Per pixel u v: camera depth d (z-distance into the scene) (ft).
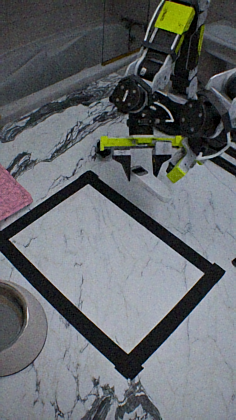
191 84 3.034
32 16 6.844
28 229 2.560
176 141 2.542
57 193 2.812
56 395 1.798
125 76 2.319
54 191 2.826
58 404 1.764
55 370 1.898
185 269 2.419
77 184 2.891
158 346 2.039
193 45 2.690
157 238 2.583
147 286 2.316
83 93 3.841
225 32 6.455
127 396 1.824
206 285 2.340
